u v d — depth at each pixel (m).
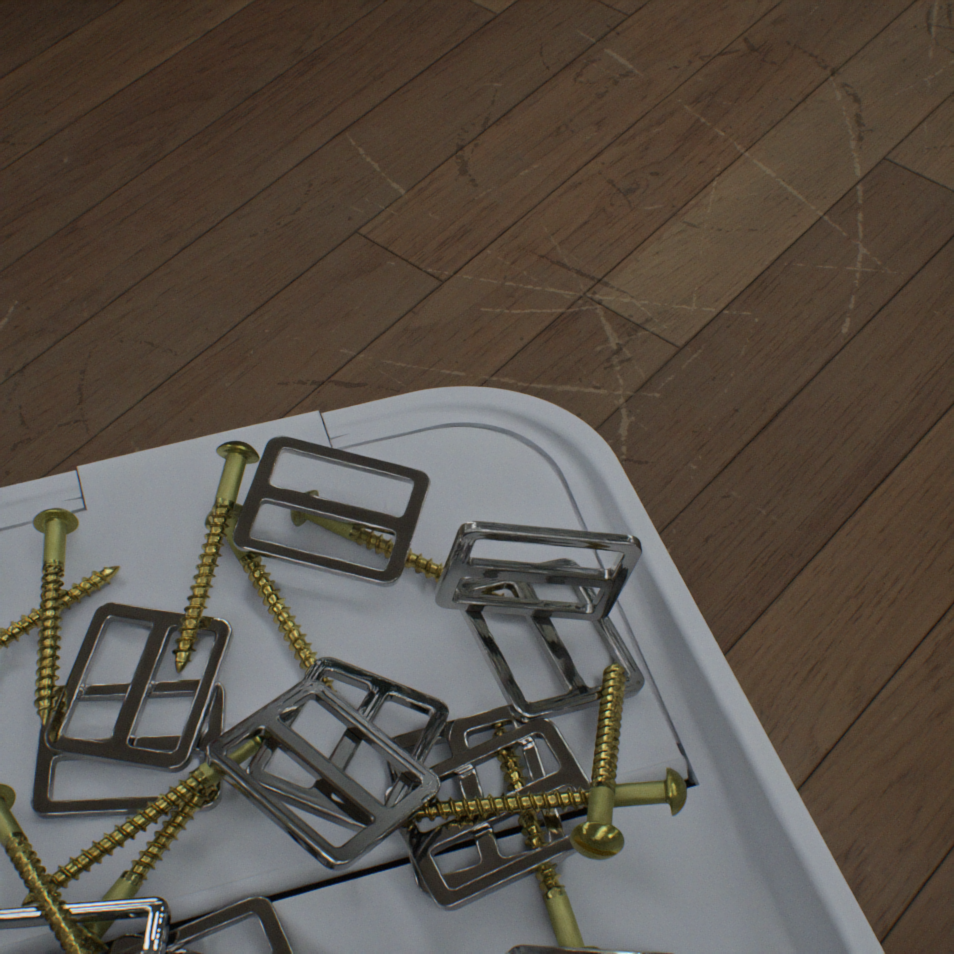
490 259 1.177
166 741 0.433
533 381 1.109
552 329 1.136
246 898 0.416
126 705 0.435
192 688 0.442
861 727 0.950
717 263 1.170
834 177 1.220
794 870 0.392
